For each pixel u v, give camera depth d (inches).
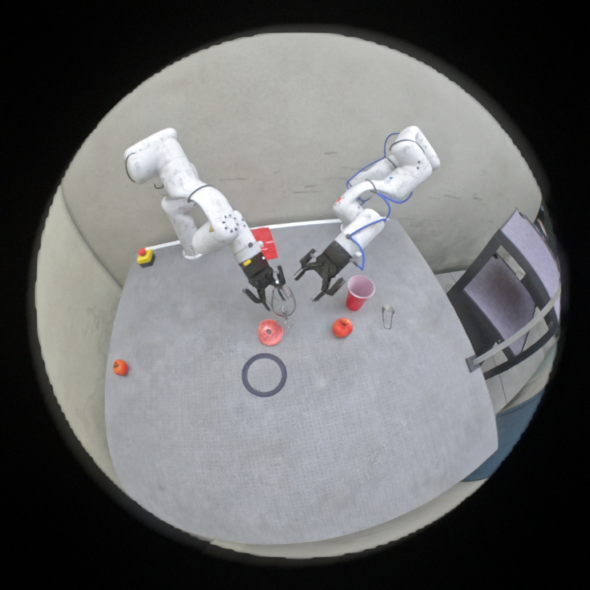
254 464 19.53
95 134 15.20
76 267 29.66
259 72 18.90
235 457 19.83
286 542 13.10
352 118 27.05
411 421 22.13
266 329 28.73
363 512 15.80
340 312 30.79
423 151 19.20
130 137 20.84
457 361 26.28
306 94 23.08
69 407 18.30
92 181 23.22
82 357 28.46
